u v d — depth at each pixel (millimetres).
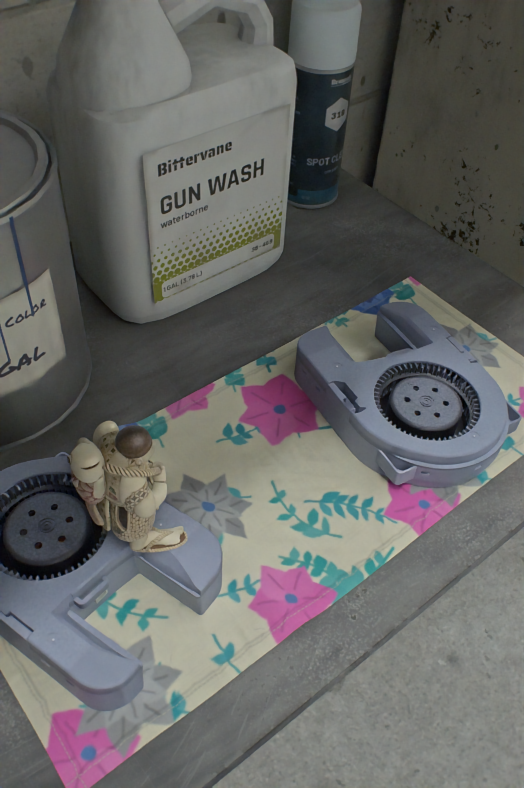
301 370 603
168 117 533
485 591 738
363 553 515
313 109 712
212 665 458
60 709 436
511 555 767
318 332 611
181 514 485
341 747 634
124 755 421
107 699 423
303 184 772
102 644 432
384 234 768
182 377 620
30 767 415
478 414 559
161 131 535
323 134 731
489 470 568
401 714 654
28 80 684
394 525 531
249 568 498
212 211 616
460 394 582
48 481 527
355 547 518
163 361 632
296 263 729
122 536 433
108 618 475
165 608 481
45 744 423
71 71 523
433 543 524
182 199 587
